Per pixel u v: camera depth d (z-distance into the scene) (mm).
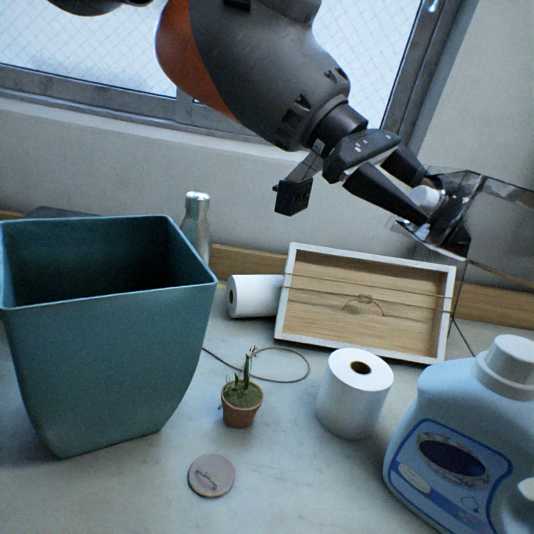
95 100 998
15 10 938
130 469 577
